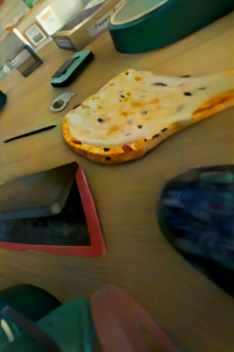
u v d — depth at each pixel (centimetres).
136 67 13.4
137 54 14.0
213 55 8.8
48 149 17.9
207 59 8.9
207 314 5.0
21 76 42.7
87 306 5.1
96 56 20.0
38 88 29.2
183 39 10.9
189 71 9.3
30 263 11.4
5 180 21.0
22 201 7.6
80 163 13.6
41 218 12.2
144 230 7.2
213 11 9.6
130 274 6.5
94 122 12.9
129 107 10.7
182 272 5.5
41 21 115.6
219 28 9.6
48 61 33.6
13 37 143.7
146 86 10.1
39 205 6.0
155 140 8.4
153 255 6.3
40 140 19.9
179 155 7.6
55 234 10.4
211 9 9.6
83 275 8.1
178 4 9.5
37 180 11.3
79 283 7.9
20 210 6.5
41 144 19.3
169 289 5.6
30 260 11.6
